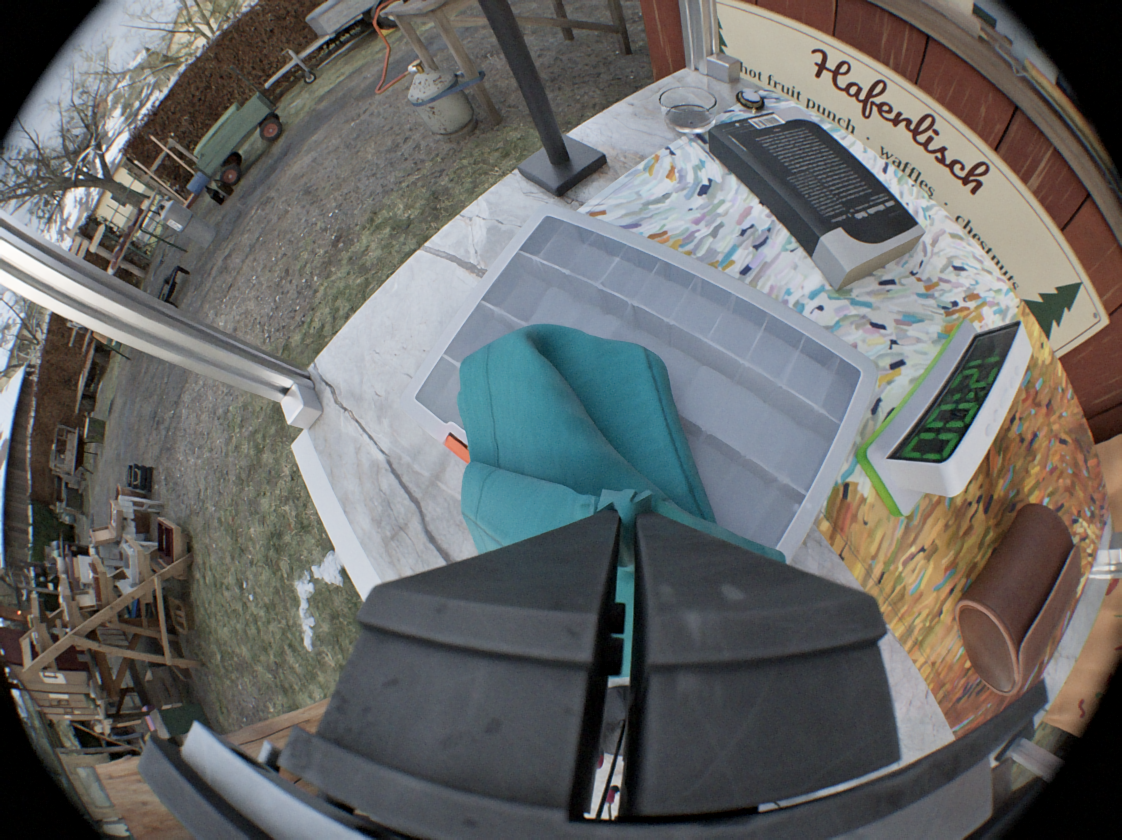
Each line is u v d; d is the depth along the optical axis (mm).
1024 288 240
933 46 127
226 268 1977
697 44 266
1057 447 123
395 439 292
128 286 144
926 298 198
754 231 249
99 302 117
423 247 332
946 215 195
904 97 247
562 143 278
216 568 1370
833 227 201
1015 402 153
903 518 179
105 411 2974
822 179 211
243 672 1204
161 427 1865
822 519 198
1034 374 145
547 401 186
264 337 1564
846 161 209
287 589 1202
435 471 276
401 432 291
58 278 76
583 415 188
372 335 324
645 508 114
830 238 201
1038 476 131
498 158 1377
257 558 1283
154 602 1423
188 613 1362
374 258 1427
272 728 493
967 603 126
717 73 288
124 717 921
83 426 3667
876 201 196
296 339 1466
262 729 475
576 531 83
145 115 1745
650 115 303
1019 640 72
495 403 208
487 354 212
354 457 300
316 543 1199
